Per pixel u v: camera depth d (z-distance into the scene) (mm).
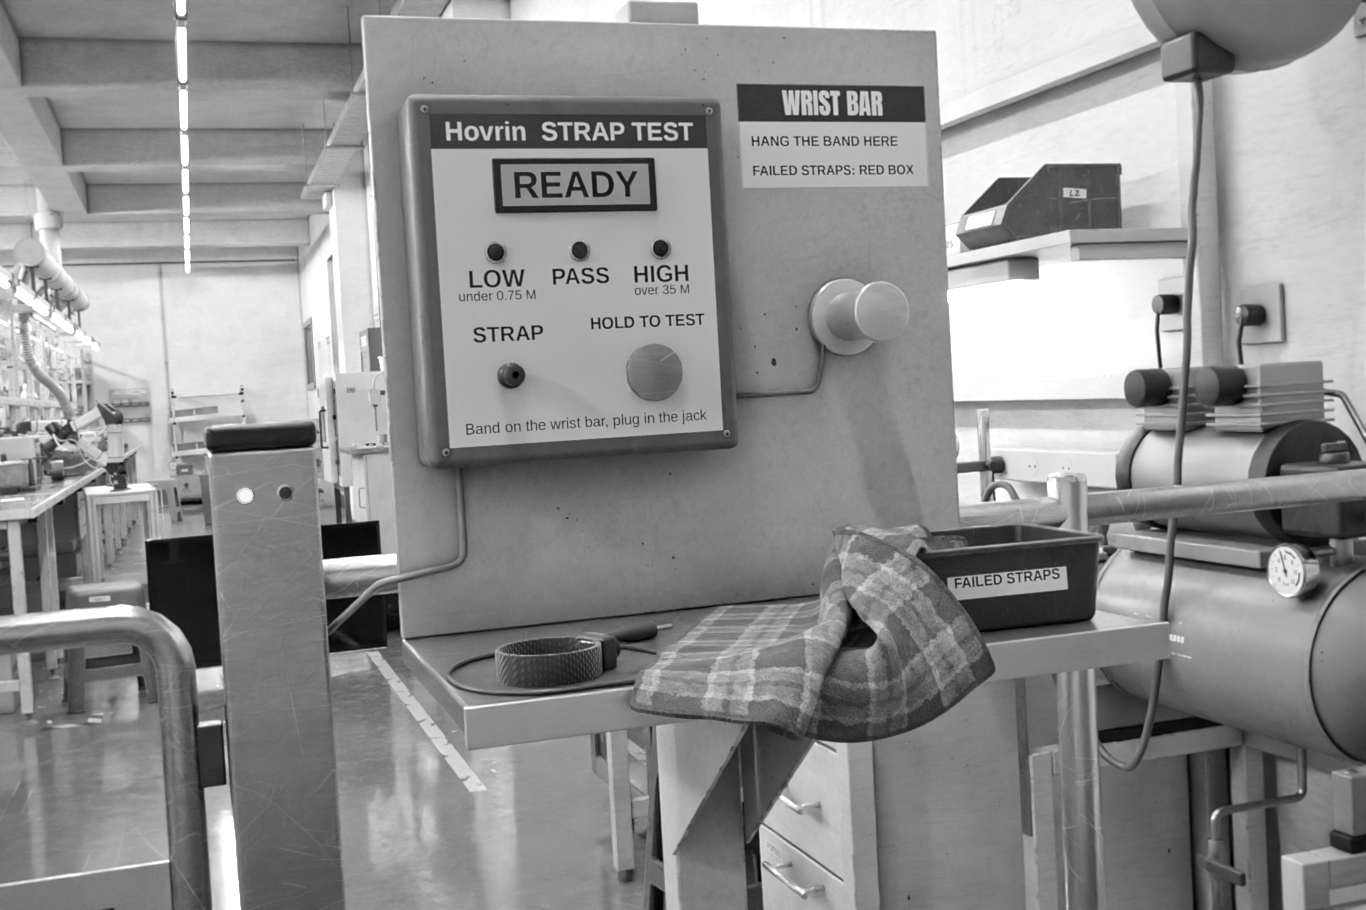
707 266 1129
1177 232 2245
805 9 3725
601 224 1102
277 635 1151
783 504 1221
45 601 6393
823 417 1231
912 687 930
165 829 3987
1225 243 2288
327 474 10638
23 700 5454
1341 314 2069
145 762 4776
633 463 1179
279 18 8865
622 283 1108
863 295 1159
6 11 8389
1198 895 2321
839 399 1235
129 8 8468
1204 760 2286
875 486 1247
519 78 1143
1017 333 2878
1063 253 2376
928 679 942
